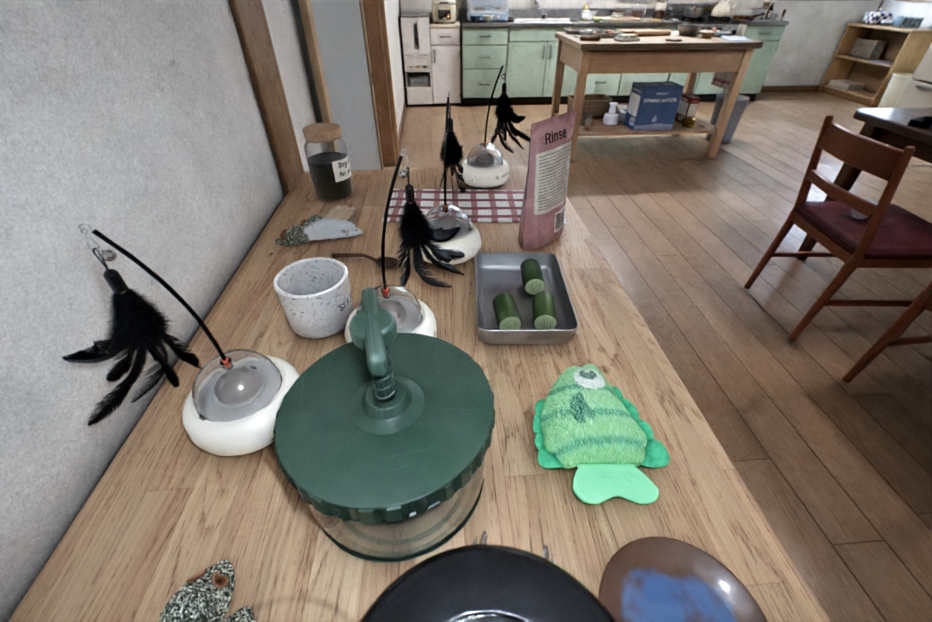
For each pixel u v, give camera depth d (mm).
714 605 327
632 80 4954
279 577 350
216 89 690
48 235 383
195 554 363
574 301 647
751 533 378
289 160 980
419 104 5099
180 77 594
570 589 181
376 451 316
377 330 285
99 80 450
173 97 576
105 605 334
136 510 393
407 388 353
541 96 4989
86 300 420
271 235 810
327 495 289
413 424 335
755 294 2062
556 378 523
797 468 1333
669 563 348
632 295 2055
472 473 324
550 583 183
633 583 338
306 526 382
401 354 397
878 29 5180
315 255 752
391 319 296
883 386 1600
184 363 542
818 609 332
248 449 419
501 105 886
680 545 355
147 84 525
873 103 4986
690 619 320
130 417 471
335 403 351
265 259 741
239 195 752
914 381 1620
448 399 355
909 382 1616
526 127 4329
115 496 404
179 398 497
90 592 341
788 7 5097
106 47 461
